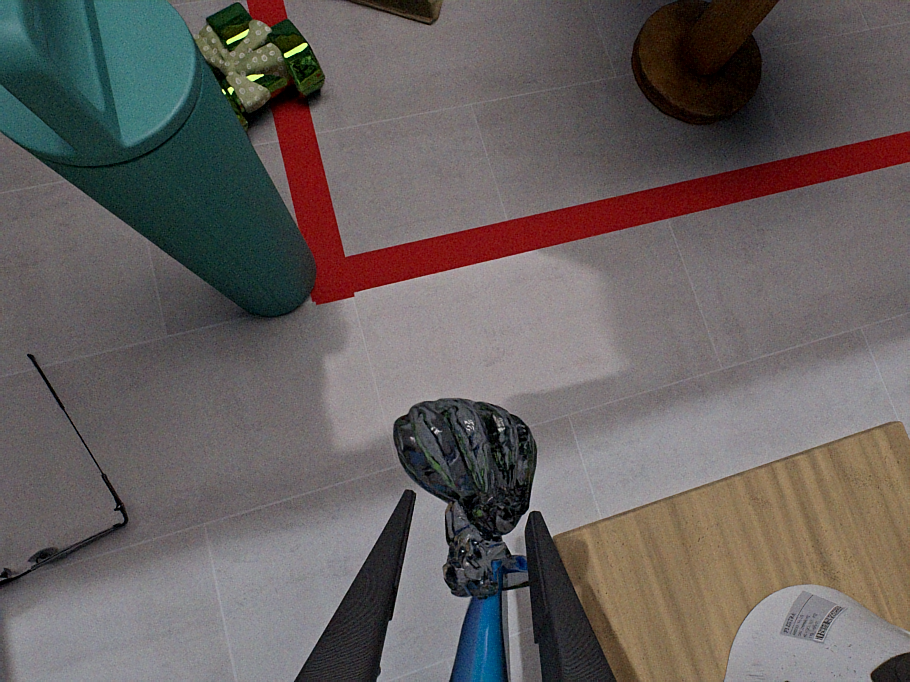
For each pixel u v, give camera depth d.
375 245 0.401
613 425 0.397
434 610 0.358
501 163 0.426
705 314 0.423
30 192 0.378
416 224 0.408
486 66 0.441
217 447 0.361
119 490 0.349
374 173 0.412
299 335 0.382
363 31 0.434
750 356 0.421
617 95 0.451
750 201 0.447
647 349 0.411
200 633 0.339
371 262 0.398
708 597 0.369
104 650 0.331
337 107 0.418
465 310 0.400
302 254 0.335
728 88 0.446
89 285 0.371
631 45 0.462
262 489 0.359
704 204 0.441
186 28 0.170
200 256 0.248
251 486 0.359
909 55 0.498
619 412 0.399
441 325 0.395
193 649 0.337
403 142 0.419
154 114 0.163
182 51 0.168
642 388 0.405
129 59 0.165
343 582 0.354
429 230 0.408
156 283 0.376
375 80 0.427
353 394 0.378
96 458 0.351
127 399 0.360
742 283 0.432
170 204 0.196
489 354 0.396
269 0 0.428
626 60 0.459
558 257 0.417
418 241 0.405
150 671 0.332
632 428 0.398
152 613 0.338
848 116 0.476
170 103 0.164
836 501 0.393
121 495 0.348
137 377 0.363
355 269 0.395
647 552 0.370
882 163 0.470
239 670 0.338
